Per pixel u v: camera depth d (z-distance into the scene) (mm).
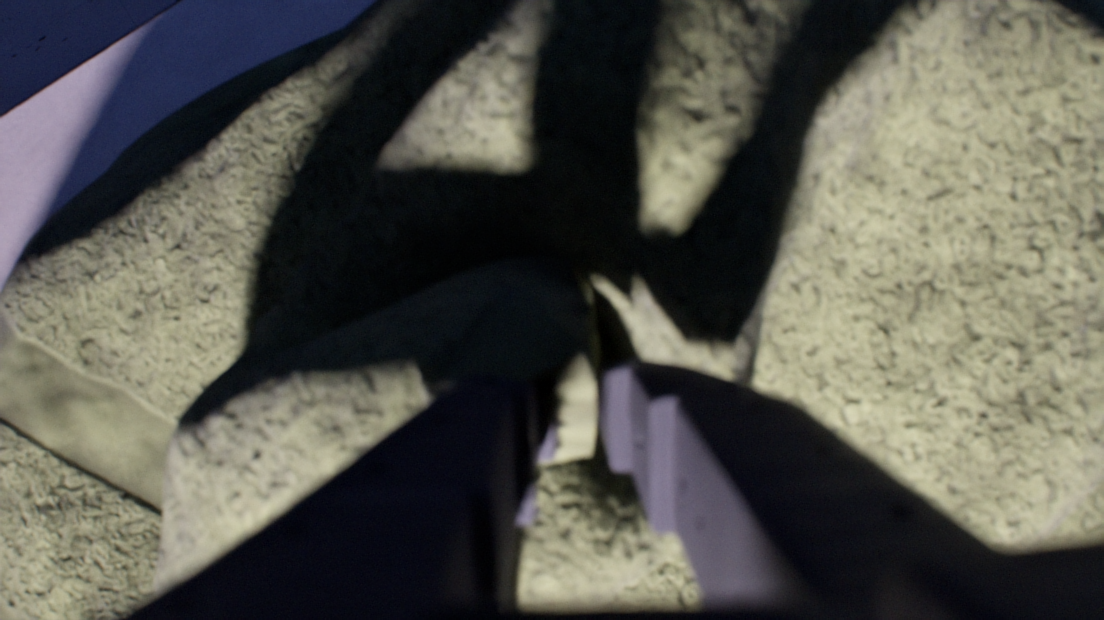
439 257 125
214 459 114
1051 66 115
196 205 162
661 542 105
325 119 151
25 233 208
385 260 127
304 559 55
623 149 94
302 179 153
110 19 1242
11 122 218
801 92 100
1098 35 116
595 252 112
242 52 218
